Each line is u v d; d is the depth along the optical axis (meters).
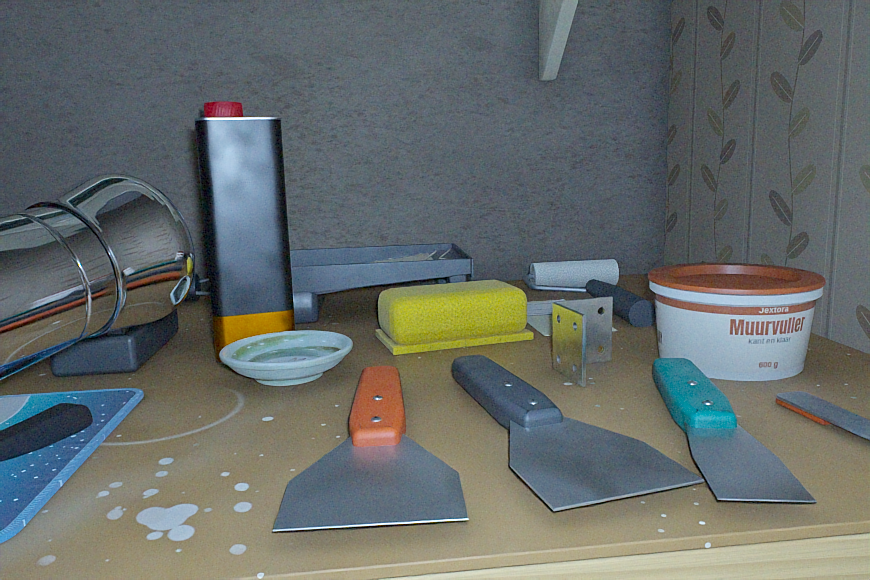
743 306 0.461
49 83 0.813
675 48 0.873
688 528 0.291
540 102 0.881
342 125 0.859
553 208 0.907
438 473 0.328
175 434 0.411
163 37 0.819
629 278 0.884
